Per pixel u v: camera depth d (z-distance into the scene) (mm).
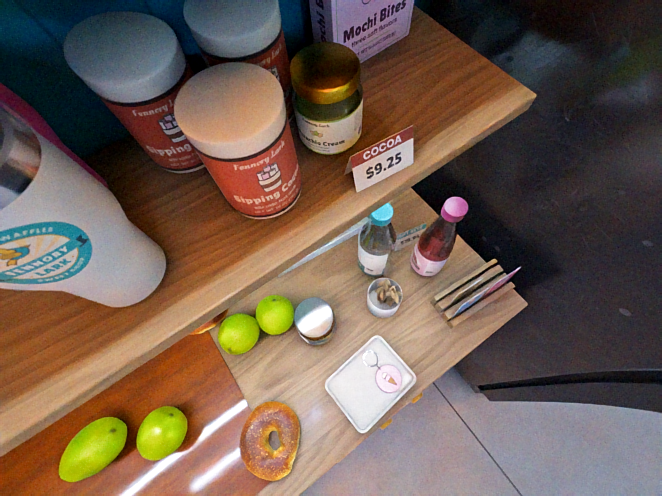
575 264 563
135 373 616
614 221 468
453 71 420
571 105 429
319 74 303
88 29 293
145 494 545
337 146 354
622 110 394
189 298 316
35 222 192
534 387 924
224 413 583
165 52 282
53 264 214
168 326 306
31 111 281
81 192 214
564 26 395
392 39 438
